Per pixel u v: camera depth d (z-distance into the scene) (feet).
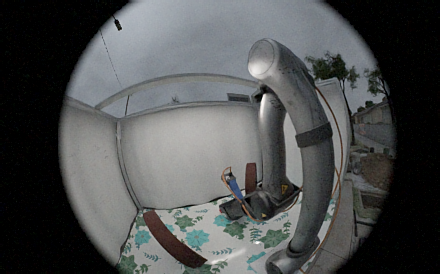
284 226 0.655
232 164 1.895
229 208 0.882
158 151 1.292
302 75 0.172
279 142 0.396
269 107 0.404
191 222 0.985
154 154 1.245
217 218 1.120
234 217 0.846
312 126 0.183
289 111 0.254
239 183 1.964
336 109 0.556
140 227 0.432
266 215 0.350
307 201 0.180
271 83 0.261
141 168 1.088
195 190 1.500
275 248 0.343
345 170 0.393
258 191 0.476
